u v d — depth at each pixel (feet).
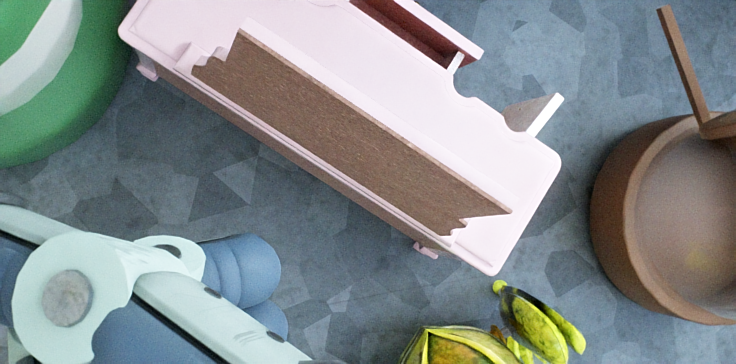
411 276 0.966
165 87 0.907
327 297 0.945
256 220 0.928
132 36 0.691
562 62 1.008
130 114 0.899
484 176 0.536
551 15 1.005
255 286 0.425
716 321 0.940
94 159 0.891
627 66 1.027
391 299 0.961
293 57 0.510
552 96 0.793
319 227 0.943
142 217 0.902
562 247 1.007
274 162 0.933
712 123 0.841
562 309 1.006
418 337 0.890
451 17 0.978
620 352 1.022
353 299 0.951
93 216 0.891
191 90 0.794
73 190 0.886
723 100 1.055
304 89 0.536
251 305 0.434
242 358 0.259
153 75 0.847
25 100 0.703
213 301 0.281
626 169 0.936
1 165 0.810
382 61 0.732
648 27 1.033
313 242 0.942
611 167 0.973
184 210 0.911
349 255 0.950
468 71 0.982
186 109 0.912
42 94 0.725
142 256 0.292
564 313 1.007
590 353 1.014
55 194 0.883
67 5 0.614
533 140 0.768
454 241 0.734
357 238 0.952
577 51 1.012
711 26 1.052
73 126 0.787
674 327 1.038
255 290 0.425
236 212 0.923
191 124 0.913
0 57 0.473
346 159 0.652
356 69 0.727
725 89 1.056
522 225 0.765
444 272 0.975
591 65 1.016
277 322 0.467
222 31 0.702
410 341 0.904
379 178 0.650
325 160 0.699
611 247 0.952
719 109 1.054
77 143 0.888
